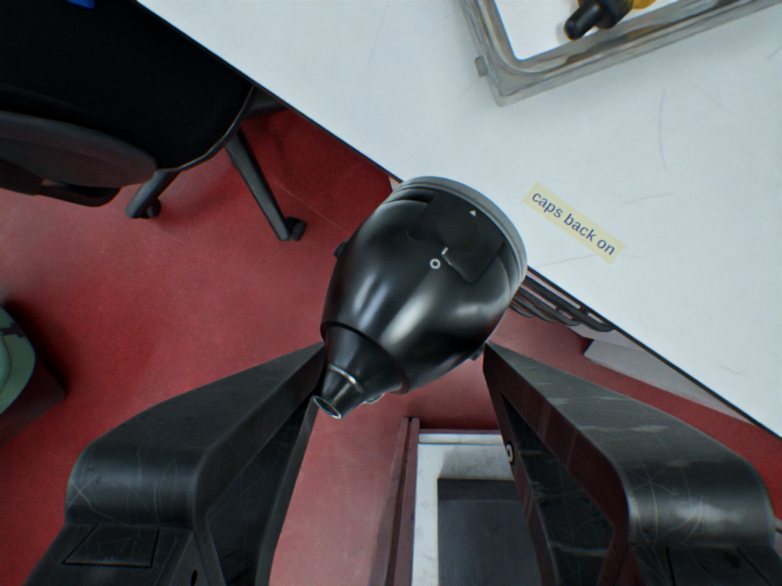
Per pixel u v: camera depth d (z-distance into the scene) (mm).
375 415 1121
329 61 375
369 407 1123
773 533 65
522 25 358
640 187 352
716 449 73
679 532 66
